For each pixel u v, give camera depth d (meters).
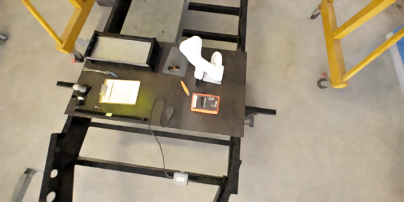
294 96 1.773
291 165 1.537
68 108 1.104
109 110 1.104
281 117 1.692
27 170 1.050
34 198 1.409
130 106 1.115
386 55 1.976
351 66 1.914
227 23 2.097
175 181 1.025
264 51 1.963
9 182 1.447
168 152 1.556
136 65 1.220
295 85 1.818
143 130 1.202
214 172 1.504
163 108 1.106
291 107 1.730
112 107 1.111
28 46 1.926
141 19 1.438
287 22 2.121
